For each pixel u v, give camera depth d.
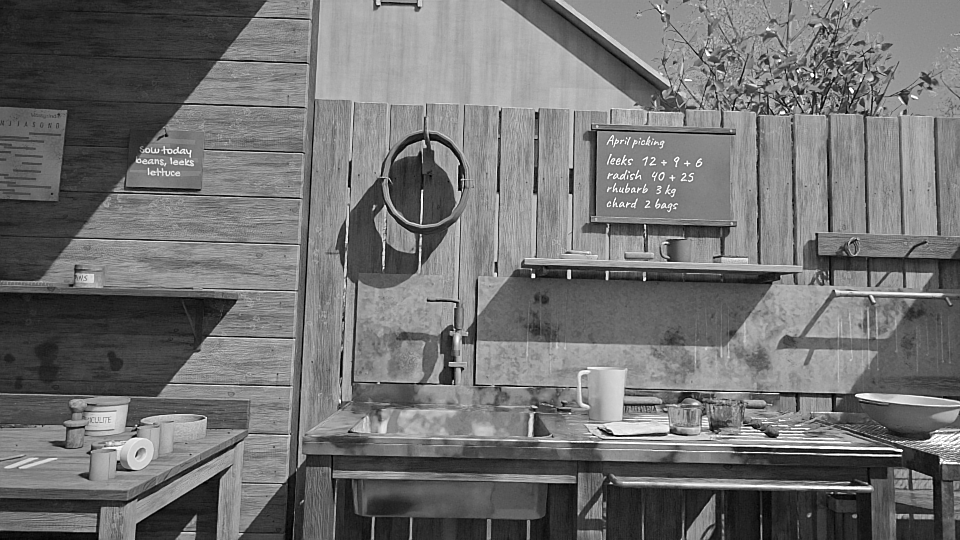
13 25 2.059
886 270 2.147
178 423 1.730
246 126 2.049
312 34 2.112
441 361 2.090
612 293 2.111
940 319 2.127
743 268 1.978
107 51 2.058
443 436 1.495
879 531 1.477
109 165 2.028
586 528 1.464
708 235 2.145
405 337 2.084
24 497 1.265
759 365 2.101
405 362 2.077
